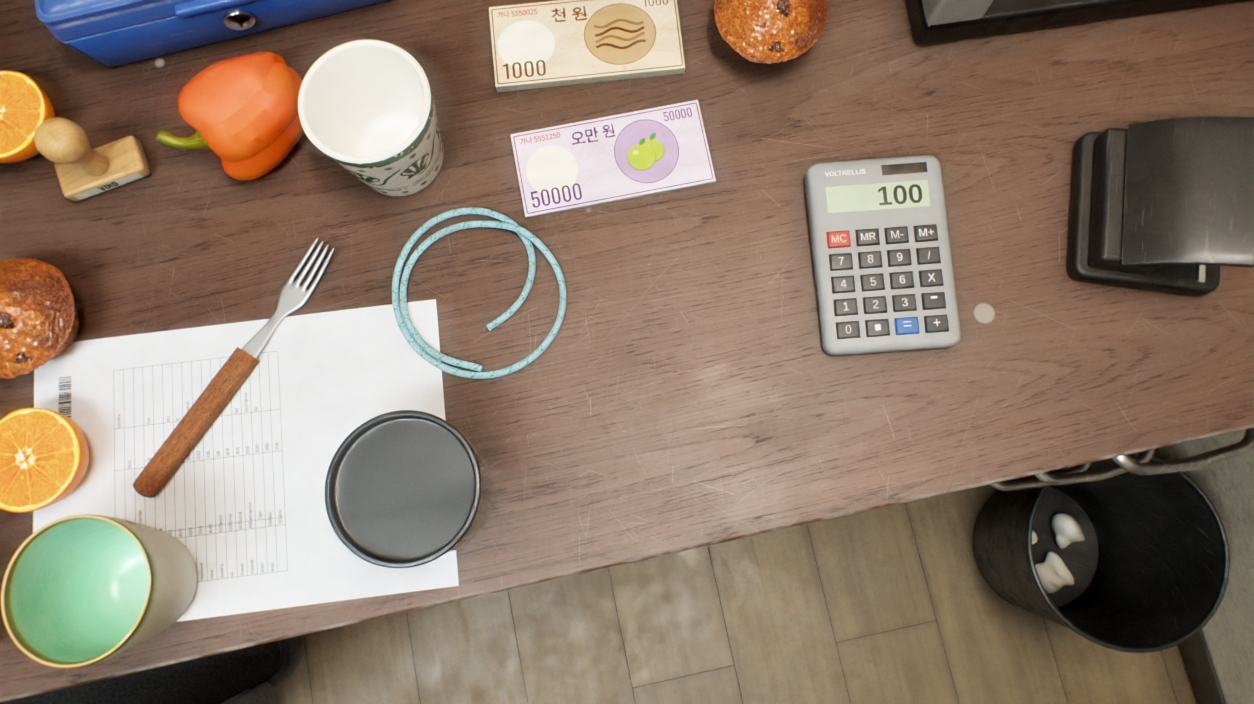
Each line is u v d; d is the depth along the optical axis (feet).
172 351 2.287
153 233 2.347
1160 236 2.142
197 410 2.208
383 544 1.962
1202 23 2.438
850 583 4.493
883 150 2.377
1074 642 4.434
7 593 1.889
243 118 2.172
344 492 1.984
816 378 2.264
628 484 2.218
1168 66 2.415
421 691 4.411
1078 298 2.298
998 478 2.215
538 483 2.220
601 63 2.394
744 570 4.508
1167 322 2.285
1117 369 2.263
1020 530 3.795
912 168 2.298
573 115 2.401
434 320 2.298
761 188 2.359
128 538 2.137
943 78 2.414
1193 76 2.409
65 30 2.222
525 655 4.439
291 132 2.278
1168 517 3.956
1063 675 4.406
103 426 2.253
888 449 2.230
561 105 2.407
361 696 4.408
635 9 2.423
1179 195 2.143
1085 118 2.389
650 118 2.381
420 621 4.472
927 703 4.385
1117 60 2.420
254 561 2.189
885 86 2.411
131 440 2.246
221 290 2.317
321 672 4.431
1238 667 4.013
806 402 2.253
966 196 2.351
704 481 2.218
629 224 2.343
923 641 4.439
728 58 2.429
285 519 2.207
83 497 2.220
